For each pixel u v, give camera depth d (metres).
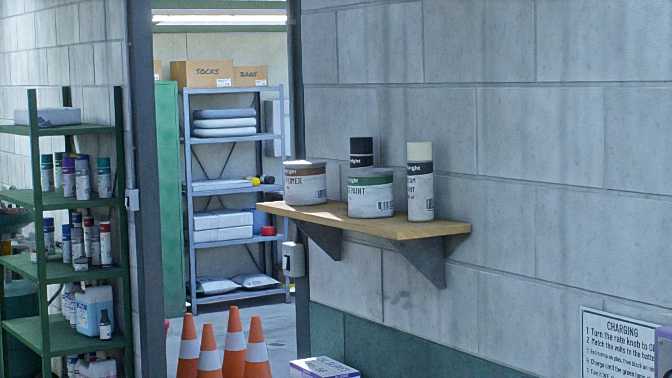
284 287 9.195
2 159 7.941
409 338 3.123
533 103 2.589
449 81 2.868
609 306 2.420
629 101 2.324
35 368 6.647
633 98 2.314
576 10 2.442
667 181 2.250
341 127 3.361
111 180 5.895
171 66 8.880
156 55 8.953
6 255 6.319
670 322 2.270
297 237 3.633
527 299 2.660
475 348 2.857
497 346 2.775
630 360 2.368
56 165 6.317
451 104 2.868
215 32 9.211
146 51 5.486
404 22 3.027
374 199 2.964
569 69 2.476
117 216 5.854
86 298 5.852
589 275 2.468
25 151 7.377
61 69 6.530
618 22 2.335
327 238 3.382
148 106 5.512
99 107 5.977
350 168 3.160
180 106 9.084
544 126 2.562
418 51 2.979
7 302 6.527
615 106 2.361
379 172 2.957
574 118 2.473
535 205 2.614
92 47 6.005
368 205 2.965
